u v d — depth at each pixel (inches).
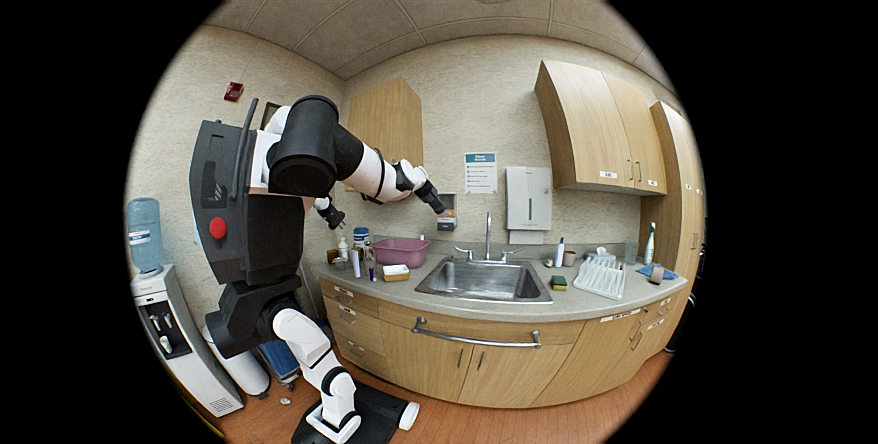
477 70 35.63
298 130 6.23
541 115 30.58
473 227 42.15
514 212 33.94
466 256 42.34
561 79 17.31
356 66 49.45
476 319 20.20
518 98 32.47
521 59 28.61
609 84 10.27
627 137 11.78
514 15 17.49
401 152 34.83
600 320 11.27
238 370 12.28
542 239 33.23
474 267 36.07
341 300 30.42
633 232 19.38
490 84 35.02
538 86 26.27
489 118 37.07
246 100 23.30
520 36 25.53
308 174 6.87
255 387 13.63
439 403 24.93
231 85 15.56
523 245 36.20
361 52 41.49
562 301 15.86
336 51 37.71
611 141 14.72
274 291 10.51
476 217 41.60
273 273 10.07
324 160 6.71
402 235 51.23
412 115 39.12
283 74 31.07
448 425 17.65
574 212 29.95
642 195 15.61
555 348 14.64
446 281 37.67
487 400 19.37
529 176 31.59
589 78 13.23
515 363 17.49
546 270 27.12
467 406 22.68
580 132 18.35
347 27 27.01
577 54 17.26
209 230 5.00
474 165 40.46
